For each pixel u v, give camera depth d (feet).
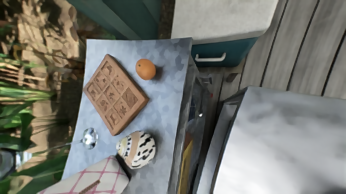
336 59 2.585
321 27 2.686
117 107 0.981
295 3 2.854
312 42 2.708
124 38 1.404
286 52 2.833
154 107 0.890
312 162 0.773
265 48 2.976
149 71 0.778
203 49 1.679
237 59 1.903
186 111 0.933
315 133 0.769
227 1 1.319
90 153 1.159
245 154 0.890
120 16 1.433
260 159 0.857
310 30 2.734
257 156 0.863
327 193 0.756
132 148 0.722
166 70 0.856
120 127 0.949
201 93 1.724
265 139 0.848
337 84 2.560
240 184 0.902
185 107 0.939
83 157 1.191
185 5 1.519
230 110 2.759
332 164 0.749
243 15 1.249
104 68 1.063
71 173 1.236
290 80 2.781
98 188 0.772
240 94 1.148
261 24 1.186
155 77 0.897
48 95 7.971
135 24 1.644
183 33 1.516
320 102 0.766
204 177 2.966
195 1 1.467
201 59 1.834
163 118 0.850
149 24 1.909
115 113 0.989
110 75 1.028
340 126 0.741
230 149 0.929
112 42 1.102
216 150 2.861
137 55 0.980
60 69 4.368
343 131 0.737
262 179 0.854
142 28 1.772
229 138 0.933
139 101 0.881
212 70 2.438
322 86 2.618
